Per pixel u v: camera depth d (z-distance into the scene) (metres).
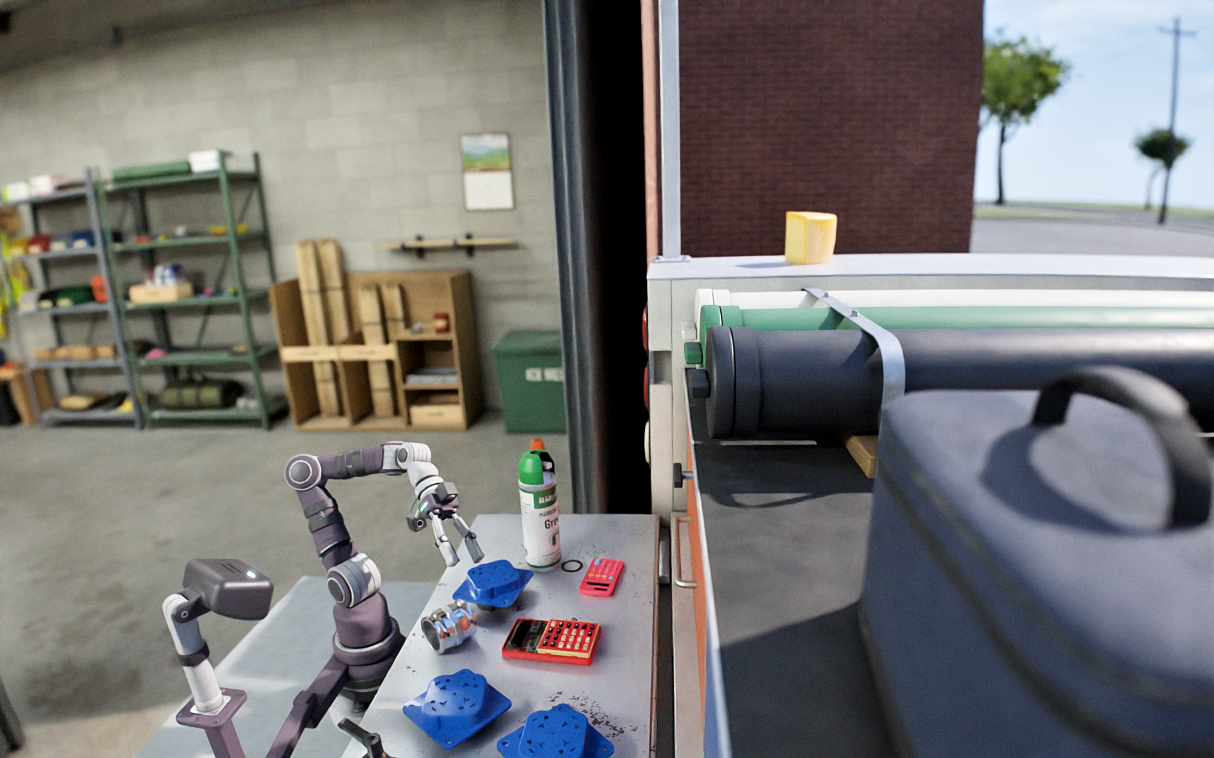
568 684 0.896
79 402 4.428
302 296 4.345
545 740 0.741
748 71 5.734
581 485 2.362
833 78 5.704
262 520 3.065
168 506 3.214
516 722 0.830
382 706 0.857
